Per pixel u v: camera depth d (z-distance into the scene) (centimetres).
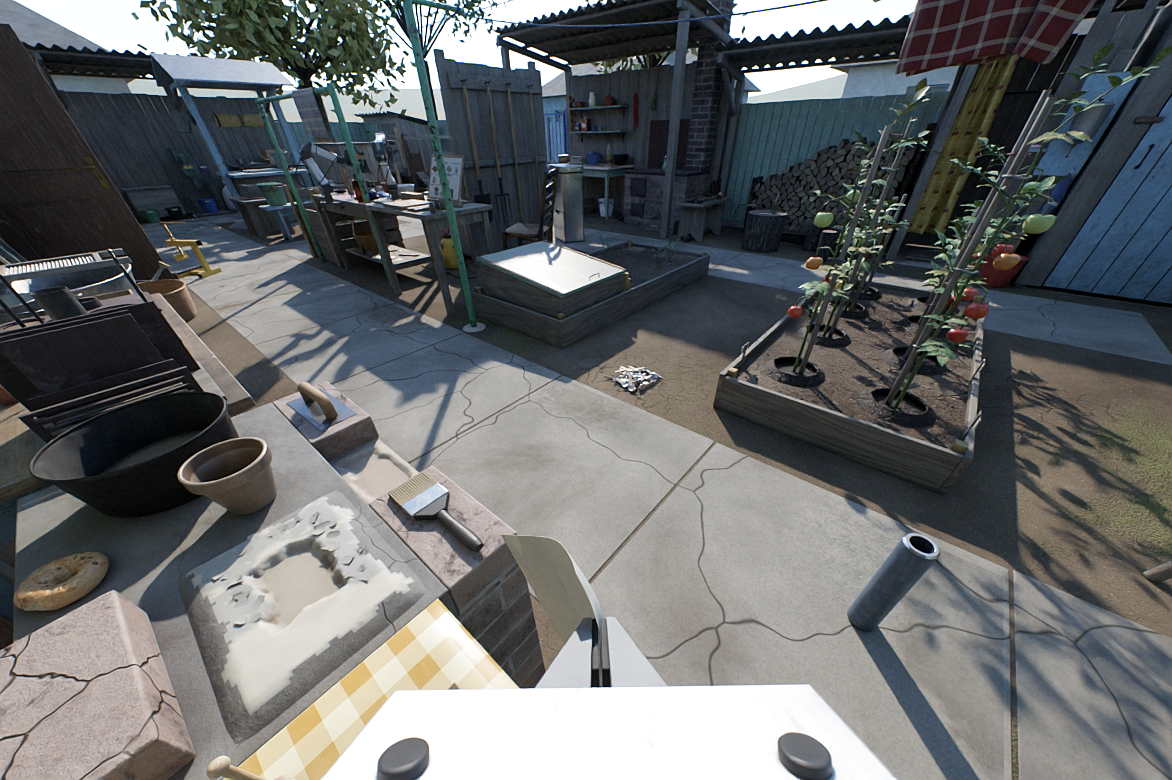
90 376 82.2
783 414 184.0
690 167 566.0
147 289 342.1
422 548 59.1
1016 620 116.4
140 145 703.5
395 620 50.3
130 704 38.0
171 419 76.7
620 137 641.6
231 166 795.4
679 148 590.6
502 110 386.6
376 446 88.2
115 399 77.8
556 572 23.5
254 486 62.4
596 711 5.9
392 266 349.1
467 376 238.8
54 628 44.0
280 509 65.7
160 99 701.3
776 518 148.1
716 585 126.8
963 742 93.6
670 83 558.3
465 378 236.9
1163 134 274.6
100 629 43.9
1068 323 287.4
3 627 86.6
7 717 37.3
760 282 375.1
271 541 58.7
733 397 197.3
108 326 81.7
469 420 202.1
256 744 40.3
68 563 55.4
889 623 116.2
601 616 14.7
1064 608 119.0
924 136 402.8
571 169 472.9
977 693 101.6
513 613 70.2
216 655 46.4
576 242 523.6
